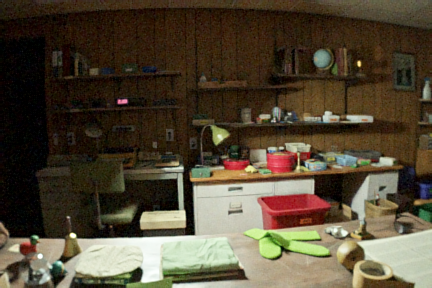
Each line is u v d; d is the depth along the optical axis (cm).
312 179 250.1
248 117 285.7
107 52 274.4
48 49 265.7
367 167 255.5
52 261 80.6
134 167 235.4
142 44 277.5
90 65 273.9
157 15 275.6
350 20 298.2
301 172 244.8
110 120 282.6
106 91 278.9
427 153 307.9
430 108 323.3
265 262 81.8
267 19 288.2
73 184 193.0
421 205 248.7
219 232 246.0
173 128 290.7
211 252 85.9
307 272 74.7
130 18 272.9
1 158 308.5
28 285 62.3
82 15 266.8
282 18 289.7
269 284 70.3
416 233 86.1
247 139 298.6
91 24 269.0
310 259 81.7
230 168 264.2
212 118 294.2
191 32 281.4
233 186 242.5
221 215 244.4
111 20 270.9
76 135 280.5
